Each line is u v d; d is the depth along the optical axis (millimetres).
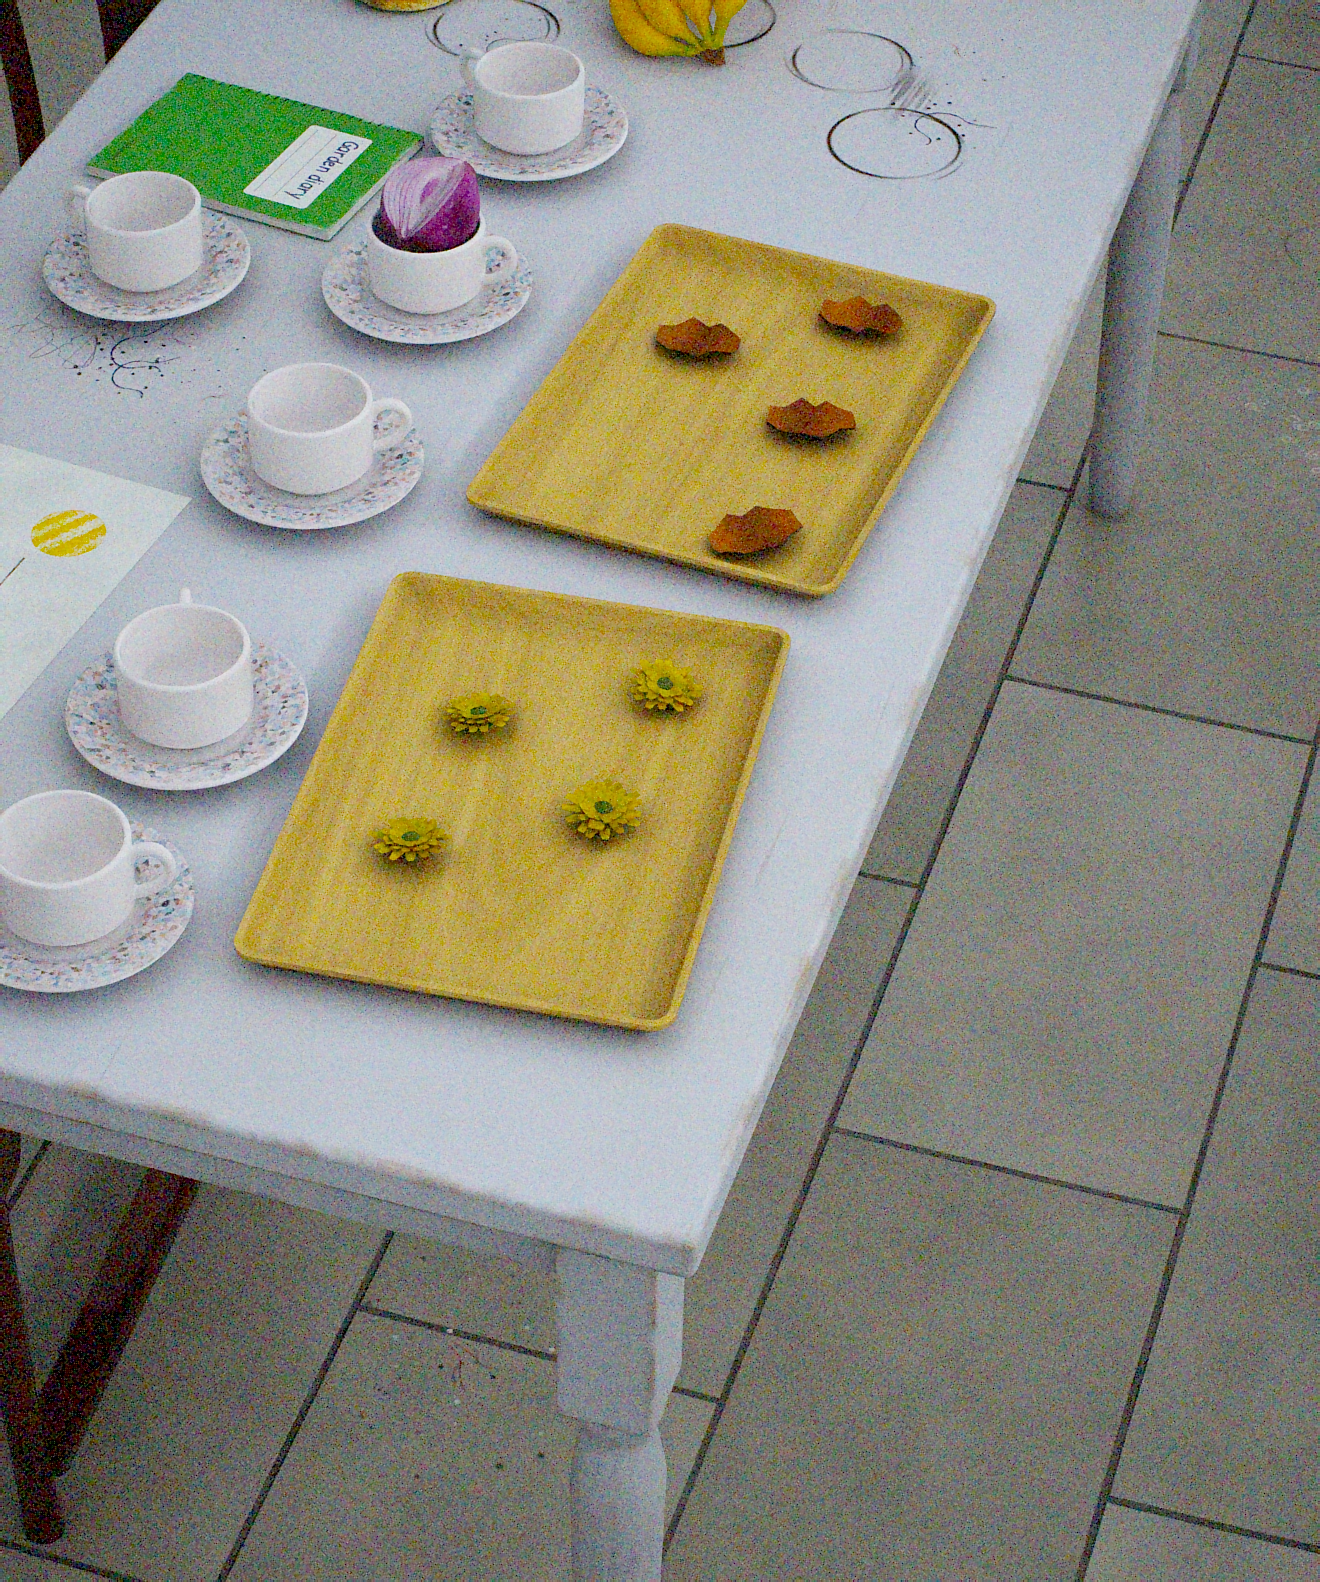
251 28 2885
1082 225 2691
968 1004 3102
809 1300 2859
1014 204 2710
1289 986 3122
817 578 2376
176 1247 2889
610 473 2456
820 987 3114
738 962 2118
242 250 2609
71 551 2389
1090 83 2841
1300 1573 2668
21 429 2487
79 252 2614
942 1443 2756
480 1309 2848
